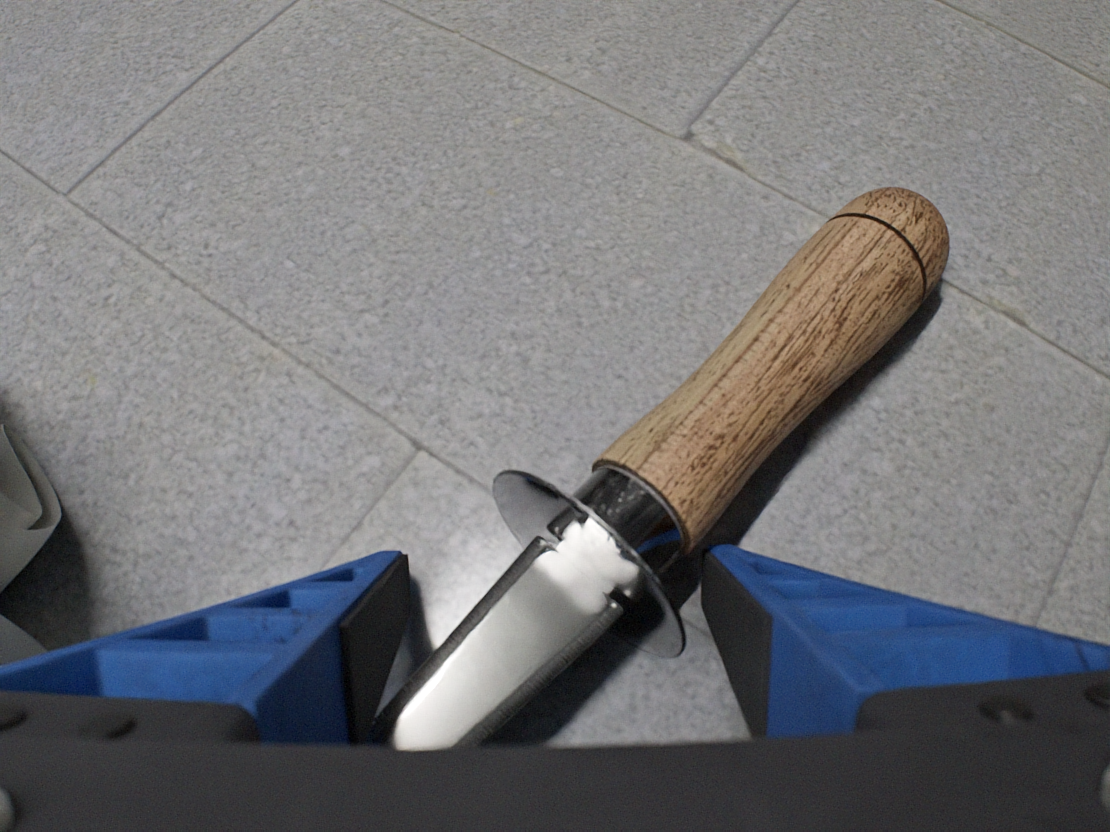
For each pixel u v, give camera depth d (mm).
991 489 159
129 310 176
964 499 158
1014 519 157
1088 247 185
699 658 146
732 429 135
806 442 164
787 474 161
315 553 154
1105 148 200
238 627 100
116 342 173
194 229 186
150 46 213
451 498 158
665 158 194
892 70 209
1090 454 163
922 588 151
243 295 178
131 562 152
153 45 214
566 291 178
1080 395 168
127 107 203
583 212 187
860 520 157
